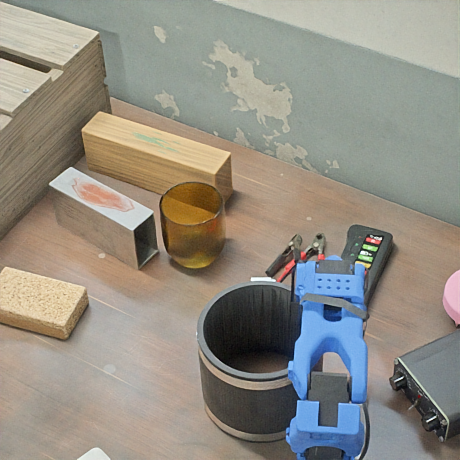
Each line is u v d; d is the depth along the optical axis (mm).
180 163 1303
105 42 1447
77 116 1376
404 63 1185
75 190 1273
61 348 1190
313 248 1276
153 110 1486
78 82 1350
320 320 885
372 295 1228
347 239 1271
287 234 1304
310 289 902
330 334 873
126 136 1342
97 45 1360
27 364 1176
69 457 1087
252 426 1068
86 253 1295
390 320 1200
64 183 1283
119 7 1385
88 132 1351
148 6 1354
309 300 890
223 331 1123
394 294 1228
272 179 1377
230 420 1075
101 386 1150
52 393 1146
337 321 918
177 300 1235
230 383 1027
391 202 1338
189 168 1301
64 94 1331
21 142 1283
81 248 1301
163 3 1335
